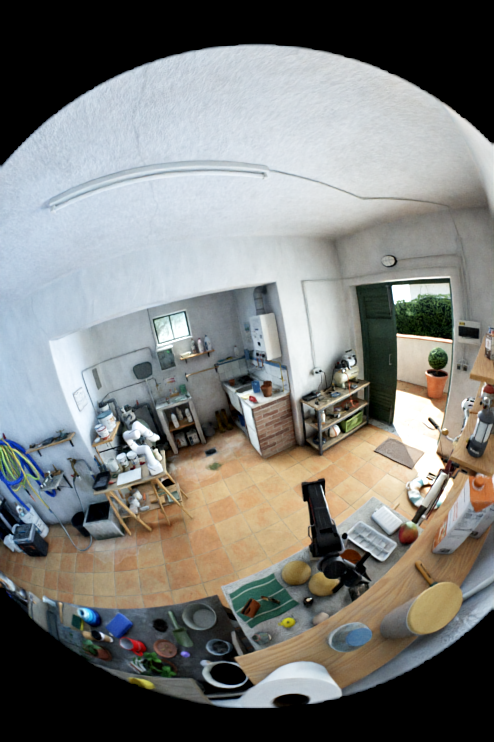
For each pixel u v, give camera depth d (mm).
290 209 1466
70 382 1687
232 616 563
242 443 3267
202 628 360
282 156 707
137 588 961
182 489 2395
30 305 1121
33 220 382
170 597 944
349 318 2817
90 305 1482
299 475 2349
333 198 1247
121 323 2849
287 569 605
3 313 910
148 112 194
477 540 171
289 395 2753
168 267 1746
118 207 807
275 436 2797
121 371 2991
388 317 2408
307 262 2390
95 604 575
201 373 3606
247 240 2014
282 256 2232
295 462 2596
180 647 238
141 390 3198
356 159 661
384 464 2098
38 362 1292
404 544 563
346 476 2128
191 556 1423
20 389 1190
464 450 532
